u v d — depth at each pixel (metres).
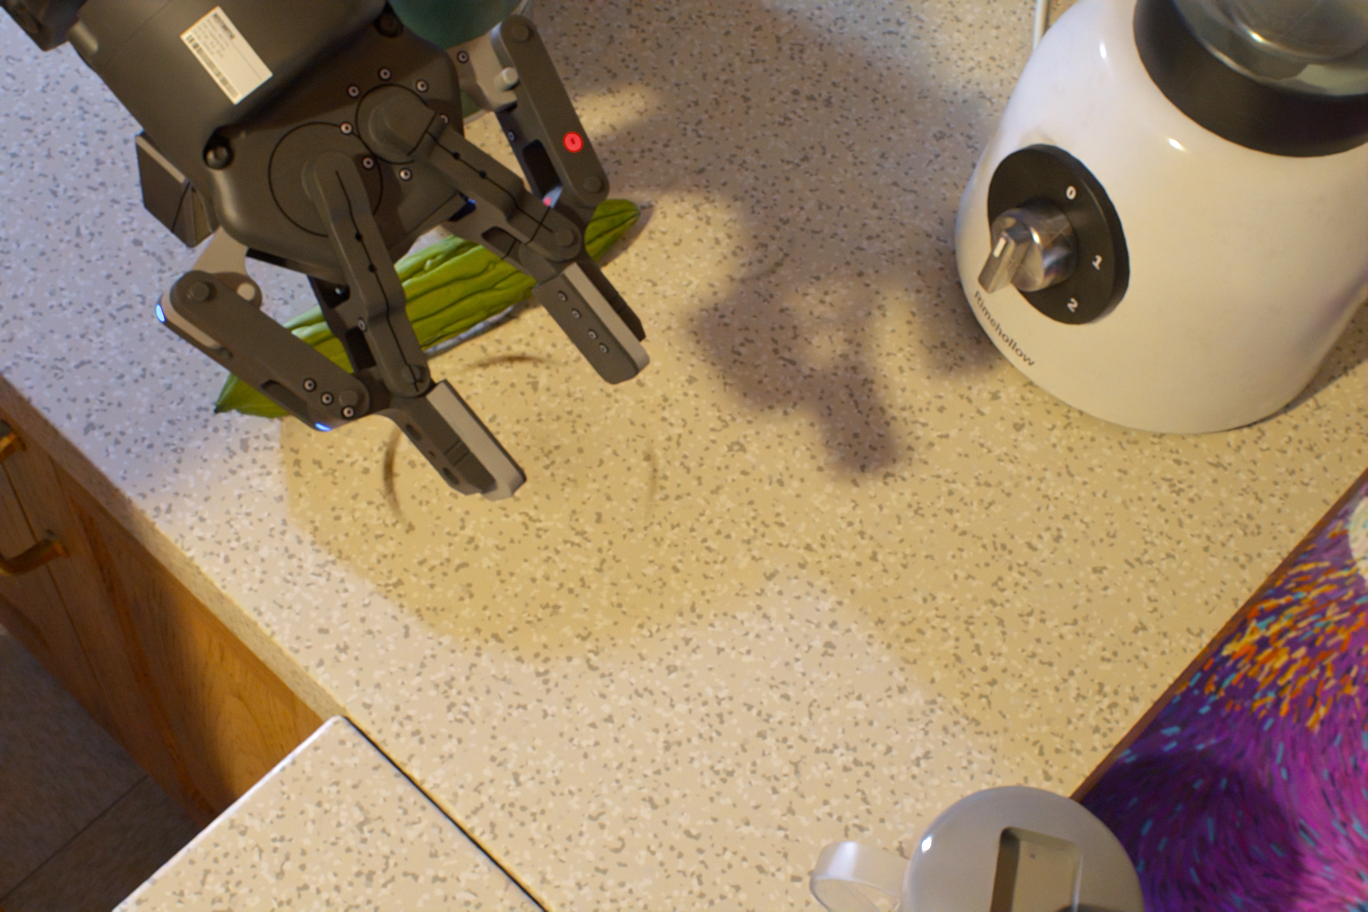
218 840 0.636
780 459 0.737
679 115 0.820
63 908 1.514
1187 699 0.701
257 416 0.713
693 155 0.809
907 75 0.846
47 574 1.187
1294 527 0.748
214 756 1.187
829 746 0.678
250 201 0.484
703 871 0.649
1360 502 0.754
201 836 0.637
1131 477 0.751
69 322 0.732
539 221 0.521
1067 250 0.684
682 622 0.697
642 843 0.652
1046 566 0.726
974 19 0.869
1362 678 0.714
